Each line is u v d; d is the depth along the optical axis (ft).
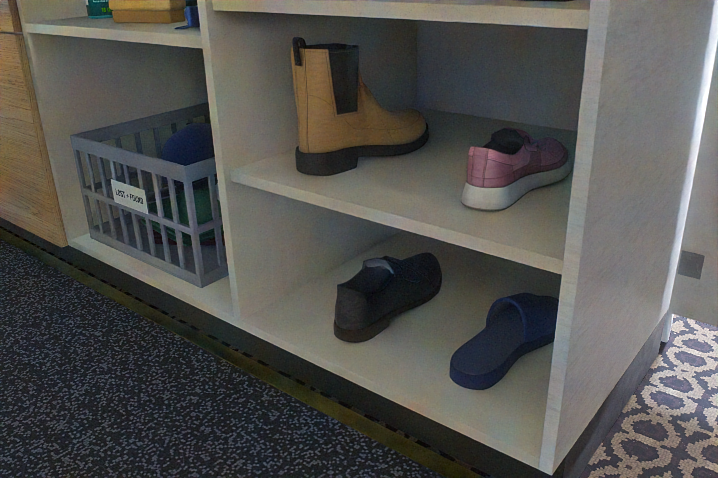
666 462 3.082
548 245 2.410
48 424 3.459
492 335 3.306
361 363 3.256
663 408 3.446
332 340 3.455
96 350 4.112
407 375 3.154
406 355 3.309
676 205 3.256
